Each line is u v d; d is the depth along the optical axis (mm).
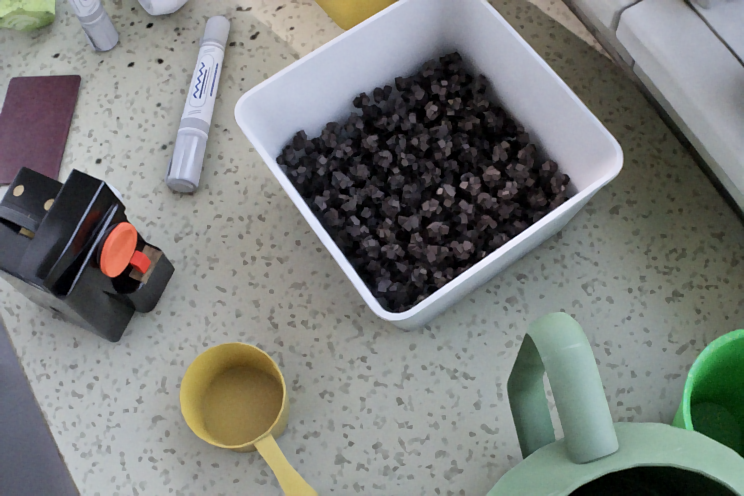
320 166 571
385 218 597
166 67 666
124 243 527
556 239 592
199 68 641
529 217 597
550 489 351
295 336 583
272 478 552
